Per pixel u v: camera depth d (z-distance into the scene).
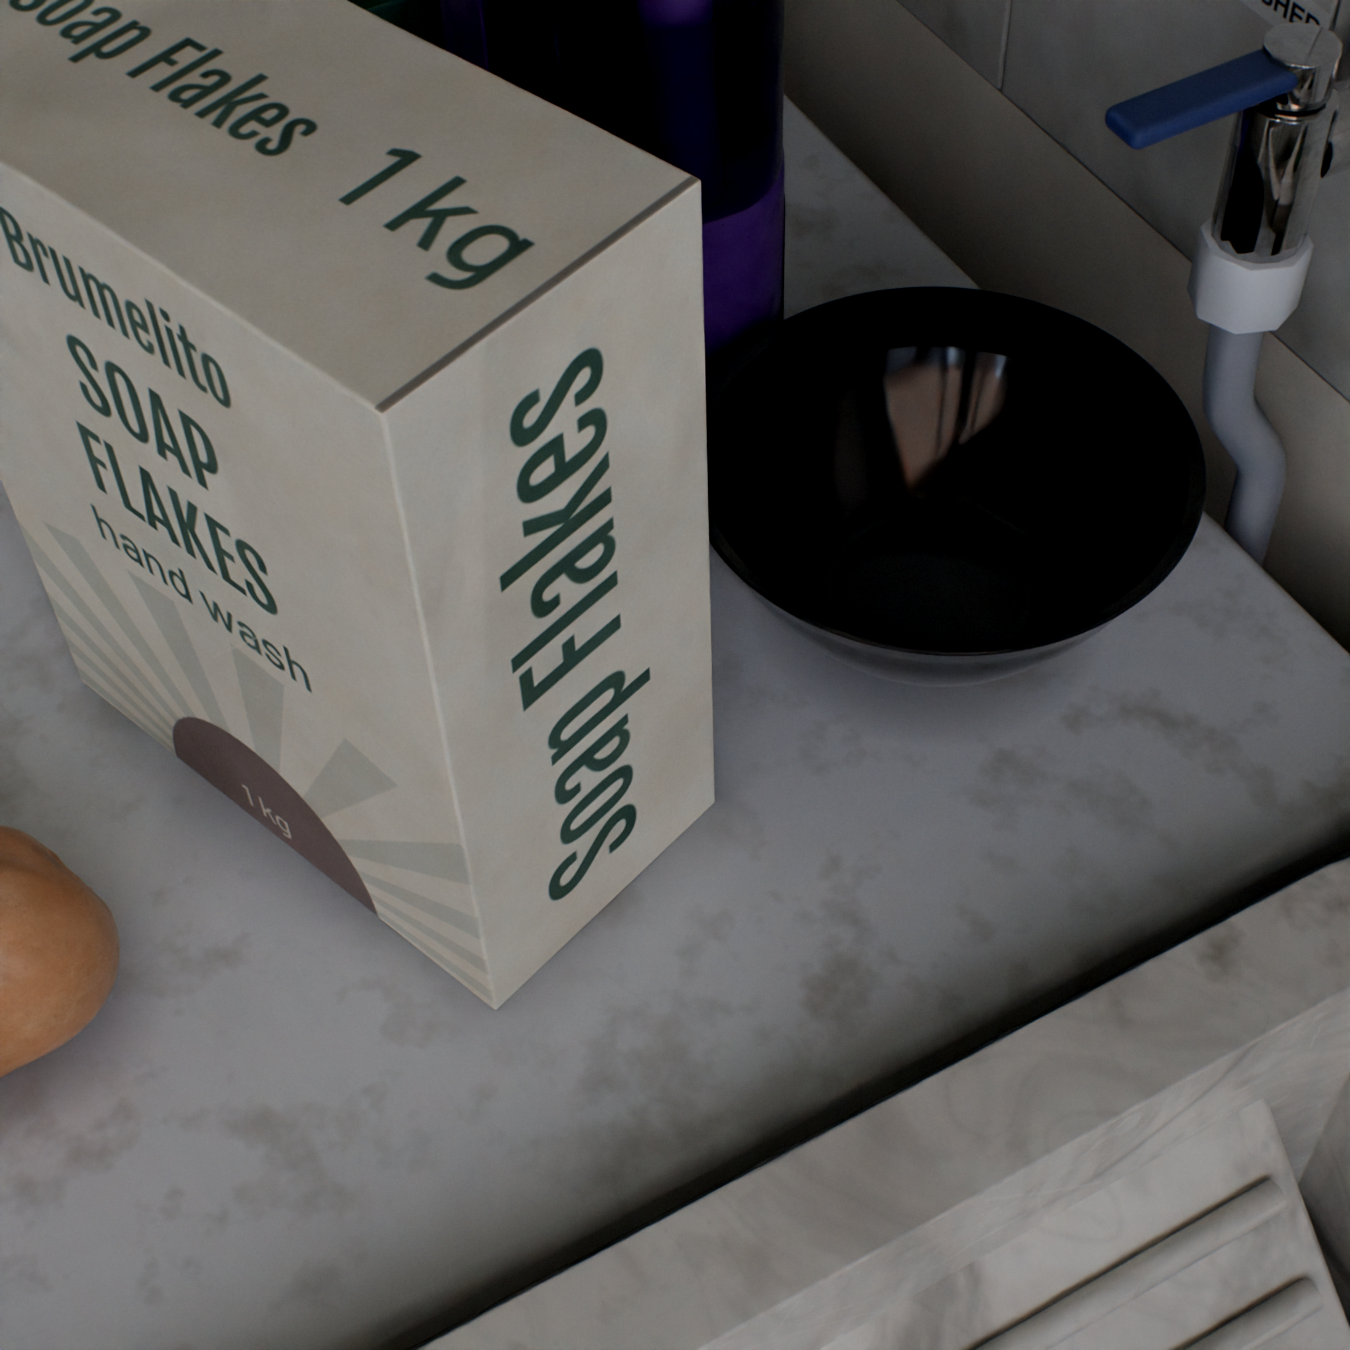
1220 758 0.644
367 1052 0.586
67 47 0.493
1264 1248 0.584
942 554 0.690
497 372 0.432
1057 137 0.783
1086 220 0.800
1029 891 0.615
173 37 0.494
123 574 0.579
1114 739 0.650
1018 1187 0.533
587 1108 0.573
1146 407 0.653
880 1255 0.516
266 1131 0.572
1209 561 0.696
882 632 0.669
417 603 0.454
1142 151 0.738
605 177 0.455
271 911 0.617
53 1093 0.581
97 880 0.626
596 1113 0.572
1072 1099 0.538
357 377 0.416
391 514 0.435
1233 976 0.560
